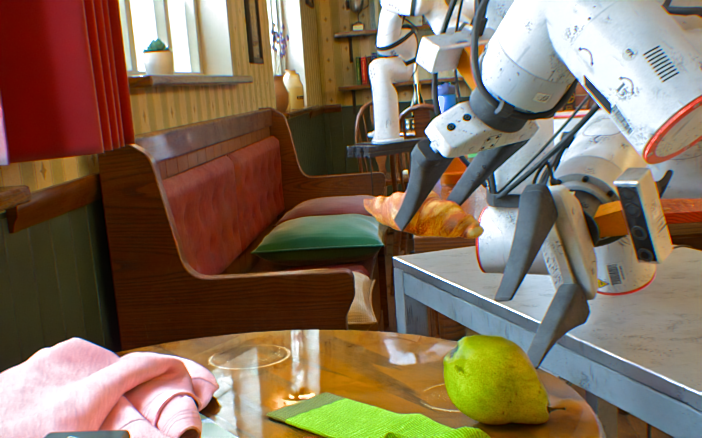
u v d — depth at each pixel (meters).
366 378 0.878
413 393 0.826
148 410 0.746
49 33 1.259
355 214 3.105
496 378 0.703
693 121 0.665
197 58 3.335
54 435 0.618
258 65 3.951
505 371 0.703
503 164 1.004
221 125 2.745
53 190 1.629
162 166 2.146
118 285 1.883
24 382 0.774
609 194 0.865
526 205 0.799
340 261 2.889
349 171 6.651
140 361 0.802
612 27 0.674
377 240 2.828
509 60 0.753
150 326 1.895
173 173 2.239
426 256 1.440
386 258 5.361
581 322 0.852
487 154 0.897
